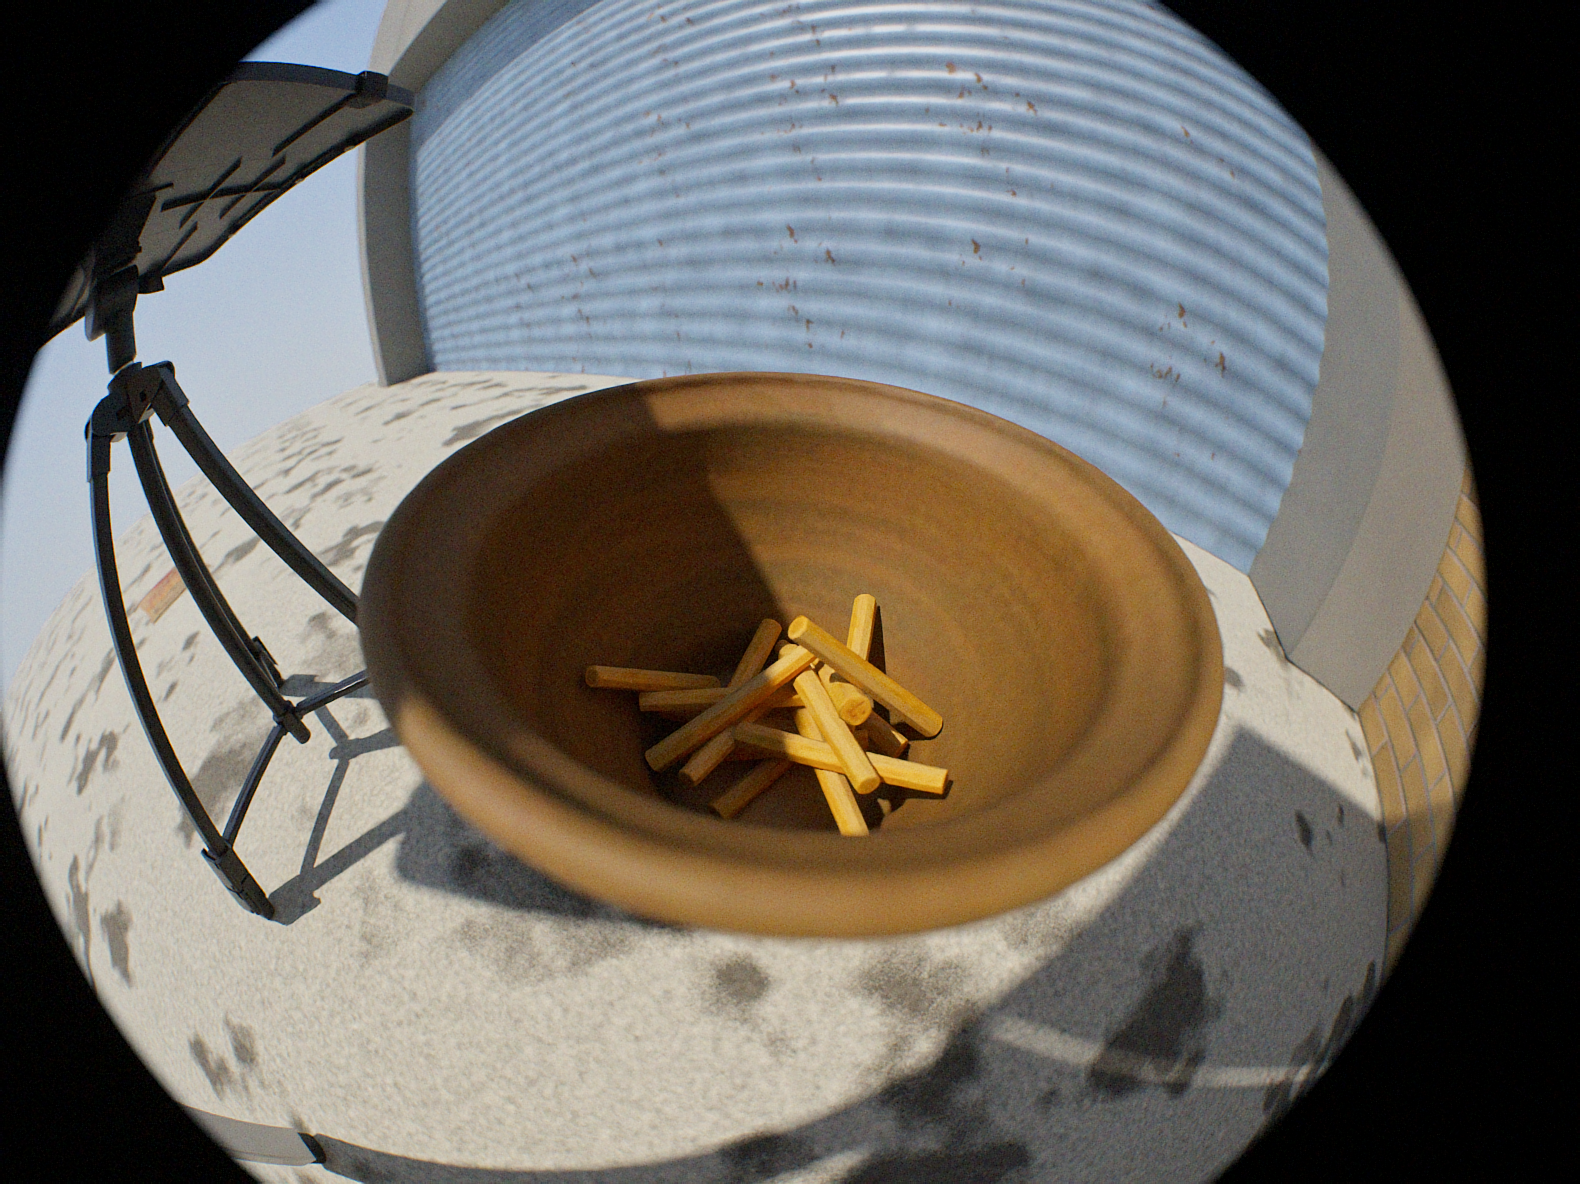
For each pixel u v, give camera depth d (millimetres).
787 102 751
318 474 1169
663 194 1162
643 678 331
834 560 410
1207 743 74
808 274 1112
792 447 373
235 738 361
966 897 59
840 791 267
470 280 2040
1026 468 272
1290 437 471
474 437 1224
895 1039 218
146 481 131
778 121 808
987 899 58
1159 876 272
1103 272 636
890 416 341
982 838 85
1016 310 842
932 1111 164
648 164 1095
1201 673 96
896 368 1141
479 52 821
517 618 247
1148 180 387
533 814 70
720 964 273
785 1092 192
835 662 265
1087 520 222
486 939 268
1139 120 269
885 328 1085
